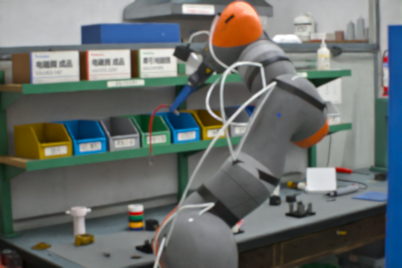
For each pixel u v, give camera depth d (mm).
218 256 1560
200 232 1573
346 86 3899
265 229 2611
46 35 5900
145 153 2685
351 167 3978
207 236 1569
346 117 3917
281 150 1667
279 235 2577
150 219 2653
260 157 1655
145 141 2703
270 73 1825
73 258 2275
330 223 2757
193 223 1594
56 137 2578
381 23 6146
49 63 2443
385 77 5982
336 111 3431
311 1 6762
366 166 4068
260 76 1832
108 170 2894
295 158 3593
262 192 1656
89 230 2665
